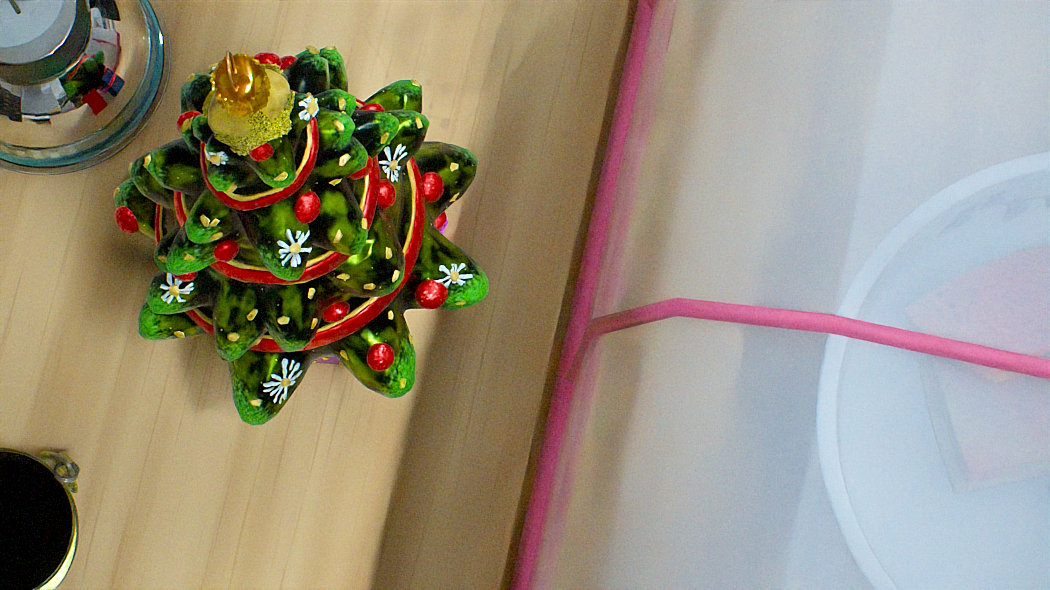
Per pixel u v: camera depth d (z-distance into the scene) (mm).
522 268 575
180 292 508
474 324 571
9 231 576
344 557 558
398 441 565
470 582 557
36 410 566
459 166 539
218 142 451
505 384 568
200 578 557
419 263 527
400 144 506
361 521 560
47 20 533
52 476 555
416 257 520
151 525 560
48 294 573
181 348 570
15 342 570
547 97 585
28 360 569
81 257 575
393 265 501
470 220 578
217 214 472
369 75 586
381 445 564
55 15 534
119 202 538
